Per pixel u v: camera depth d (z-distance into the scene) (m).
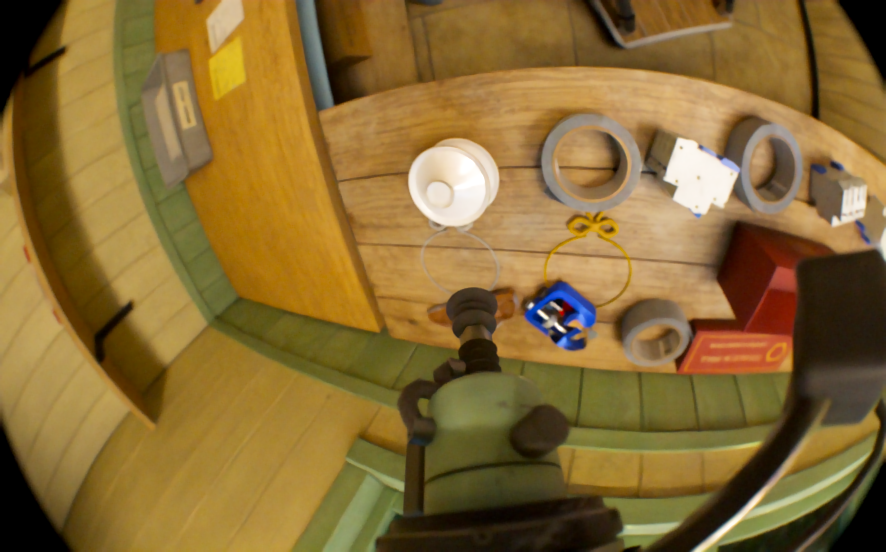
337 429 0.467
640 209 0.314
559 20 0.745
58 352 0.229
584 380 0.482
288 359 0.629
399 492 0.423
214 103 0.445
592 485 0.318
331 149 0.424
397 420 0.477
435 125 0.351
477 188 0.316
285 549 0.258
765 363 0.298
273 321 0.779
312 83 0.435
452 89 0.315
